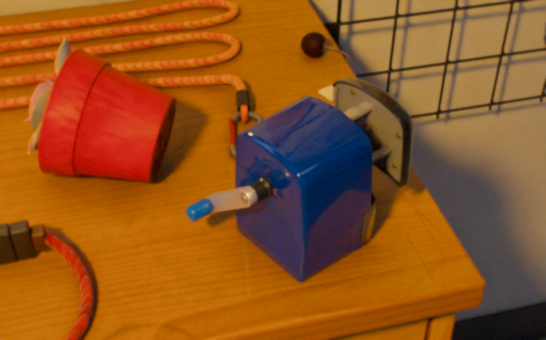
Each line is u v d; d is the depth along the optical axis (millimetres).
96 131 655
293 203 587
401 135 625
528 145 1283
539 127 1266
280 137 591
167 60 855
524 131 1262
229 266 639
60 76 652
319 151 583
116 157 665
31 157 733
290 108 620
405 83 1142
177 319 598
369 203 628
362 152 596
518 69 1183
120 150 662
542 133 1276
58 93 648
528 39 1154
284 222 607
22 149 741
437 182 1279
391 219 682
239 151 615
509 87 1199
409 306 622
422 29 1094
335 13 1042
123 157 665
